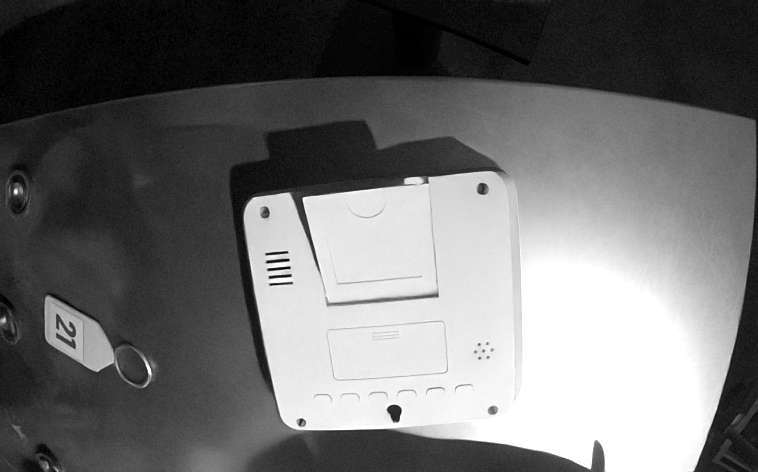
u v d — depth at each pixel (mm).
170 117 208
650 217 198
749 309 1028
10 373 248
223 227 214
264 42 1028
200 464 240
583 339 209
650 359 208
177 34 1038
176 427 237
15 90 1098
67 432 250
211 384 229
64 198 220
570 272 205
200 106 206
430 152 202
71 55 1066
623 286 204
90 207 219
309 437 229
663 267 201
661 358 208
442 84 197
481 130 198
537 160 198
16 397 252
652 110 189
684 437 214
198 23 1030
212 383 229
